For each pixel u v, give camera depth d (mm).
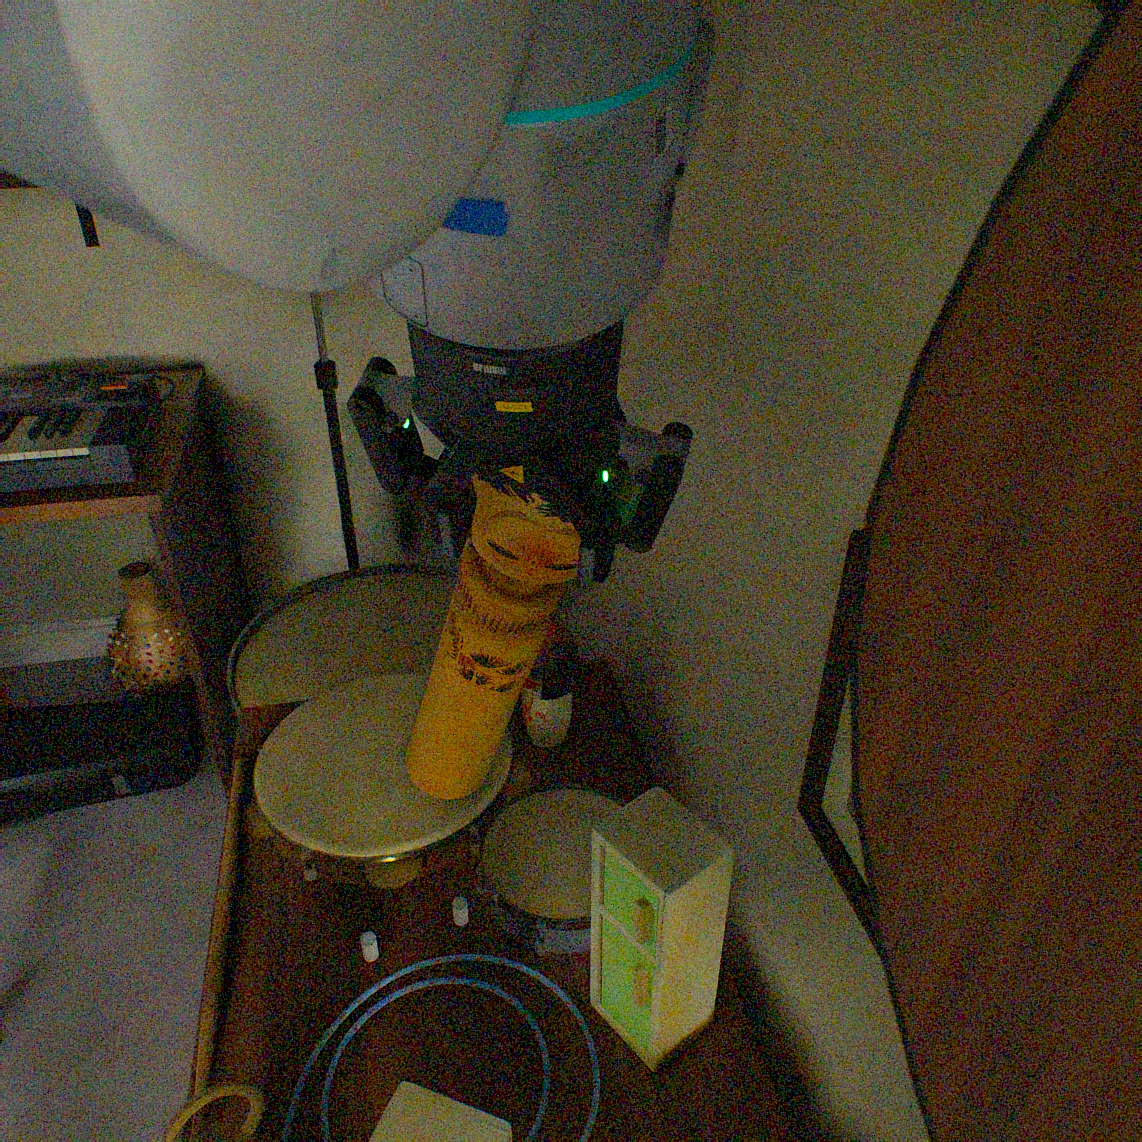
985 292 138
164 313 1902
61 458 1449
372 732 961
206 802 1874
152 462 1563
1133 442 113
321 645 1417
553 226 234
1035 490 130
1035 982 136
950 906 156
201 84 111
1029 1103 139
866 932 547
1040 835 133
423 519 2281
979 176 397
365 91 134
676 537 889
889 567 168
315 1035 734
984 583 142
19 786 1786
